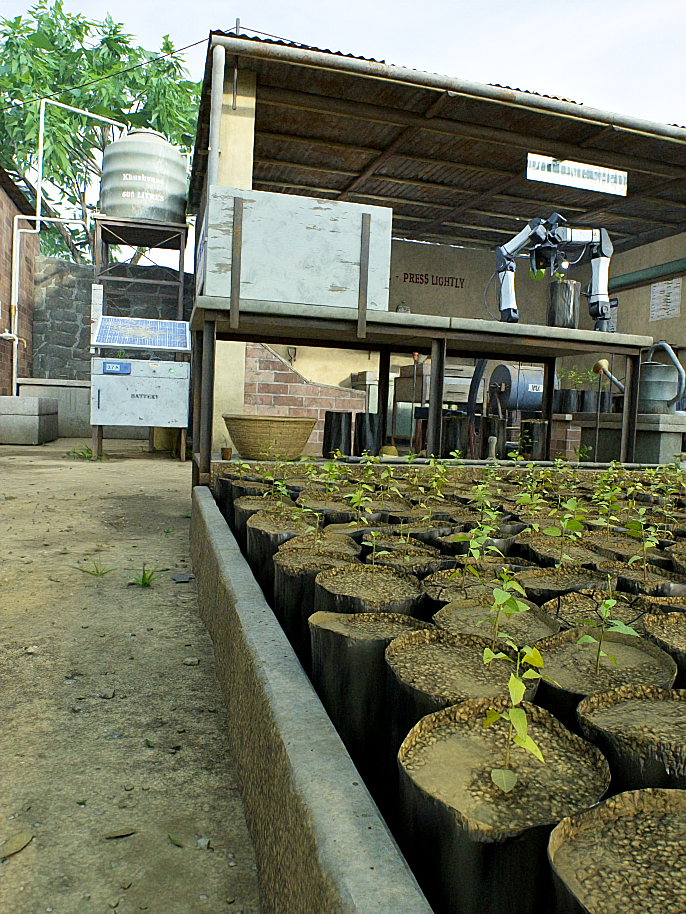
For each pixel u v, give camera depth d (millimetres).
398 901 317
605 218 7432
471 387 5379
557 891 285
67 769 673
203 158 6128
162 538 1915
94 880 510
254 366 4636
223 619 919
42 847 544
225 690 856
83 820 587
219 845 564
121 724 786
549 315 2557
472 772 388
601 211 6750
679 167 5280
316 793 410
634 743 384
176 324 4780
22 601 1249
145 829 579
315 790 413
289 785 435
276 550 1041
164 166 6926
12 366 6639
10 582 1384
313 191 7109
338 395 4818
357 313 2204
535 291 9320
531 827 330
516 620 681
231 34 3837
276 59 3863
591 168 5103
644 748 379
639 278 7551
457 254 8952
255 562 1058
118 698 859
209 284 2070
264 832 521
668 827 321
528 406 6786
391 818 501
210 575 1183
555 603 740
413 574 837
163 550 1751
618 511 1489
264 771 536
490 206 7235
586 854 309
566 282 2510
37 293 7579
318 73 4285
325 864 350
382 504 1405
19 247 6742
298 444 2478
